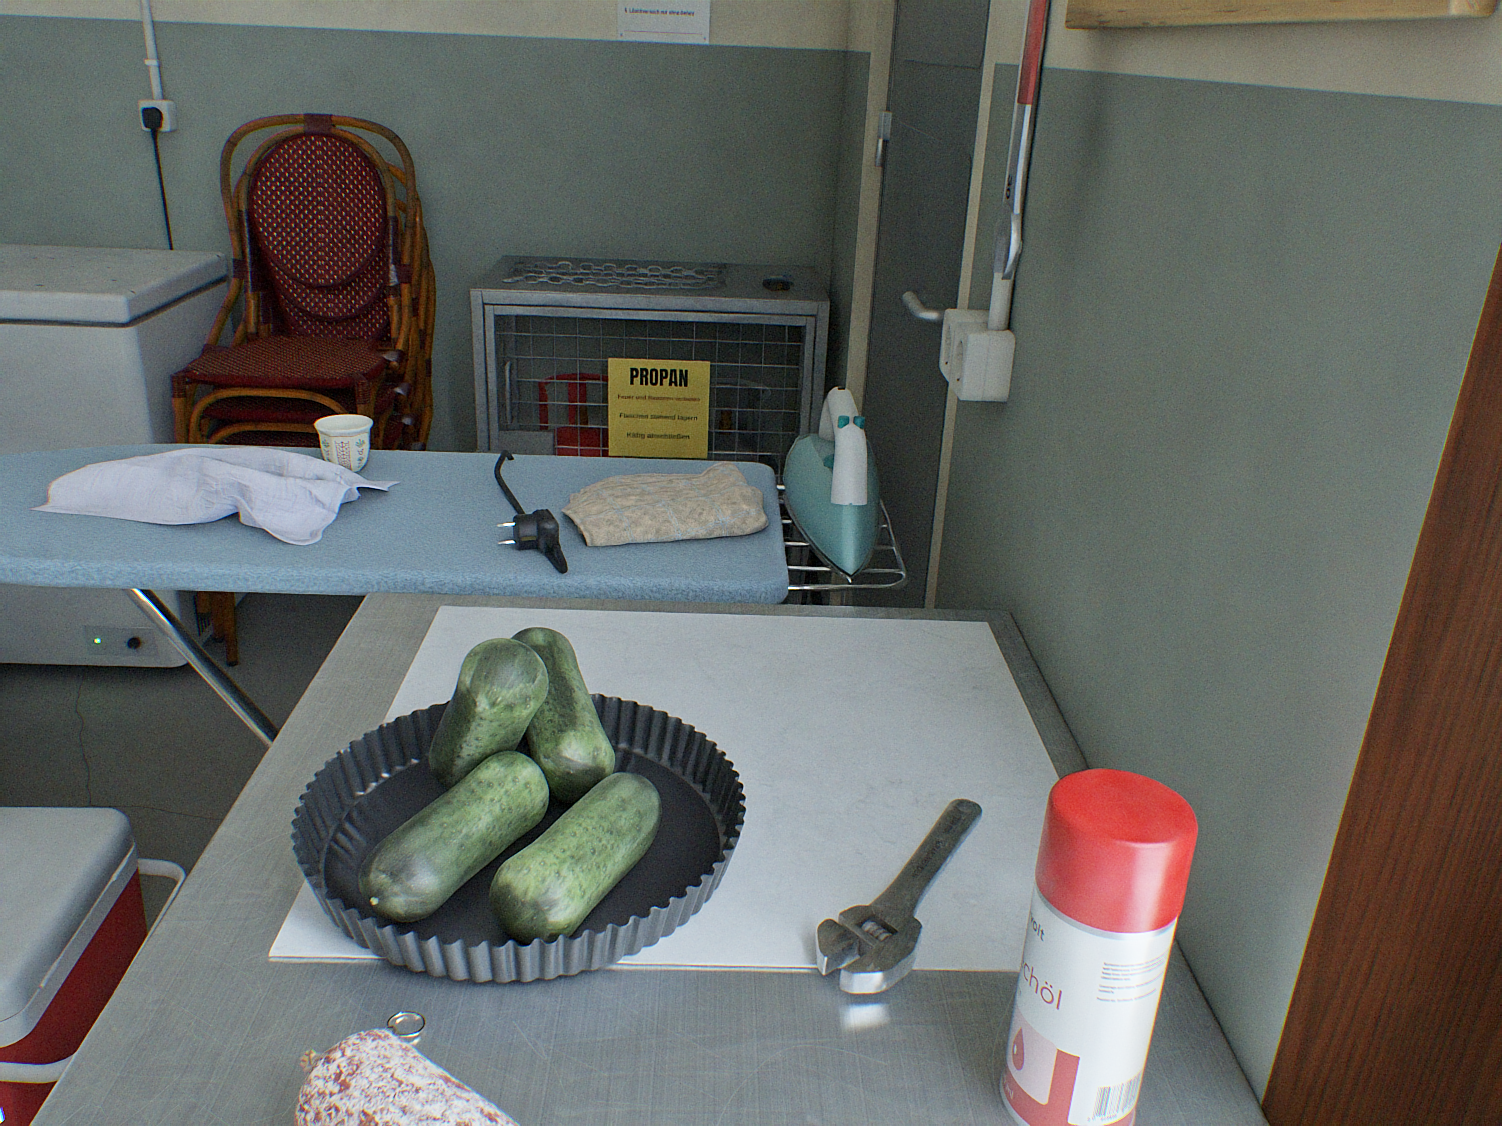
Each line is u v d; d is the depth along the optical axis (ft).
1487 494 1.609
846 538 4.083
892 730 3.064
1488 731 1.751
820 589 4.041
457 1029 2.103
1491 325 1.520
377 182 8.837
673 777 2.822
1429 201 1.629
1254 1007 2.063
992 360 3.845
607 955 2.235
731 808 2.641
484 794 2.439
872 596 7.670
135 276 8.382
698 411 8.838
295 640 9.625
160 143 9.423
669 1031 2.117
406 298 8.965
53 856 5.288
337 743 2.923
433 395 10.233
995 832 2.681
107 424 8.139
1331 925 1.884
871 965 2.204
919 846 2.575
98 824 5.509
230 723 8.453
